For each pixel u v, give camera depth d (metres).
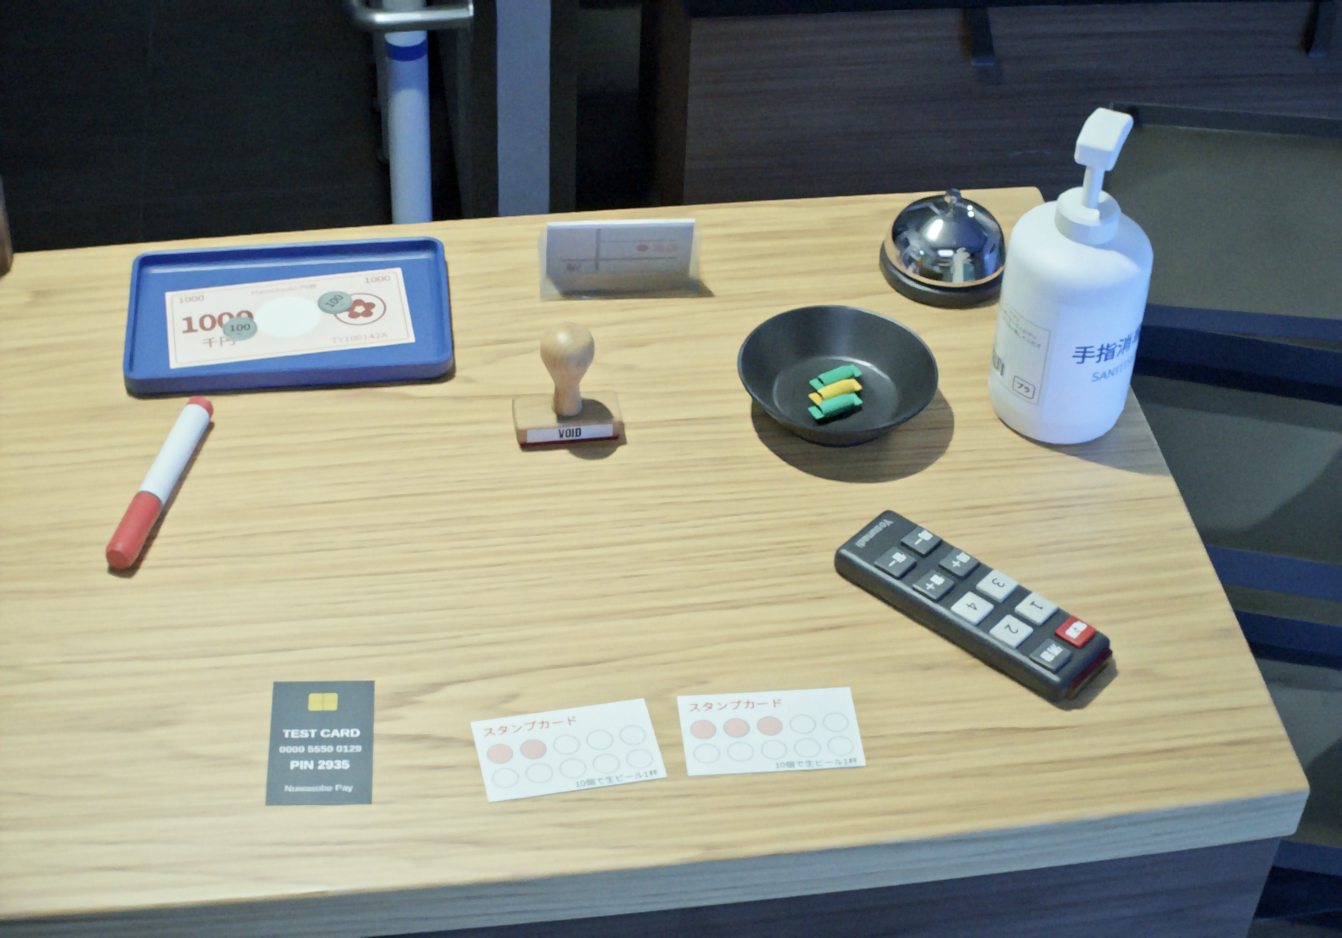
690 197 2.914
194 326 1.436
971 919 1.233
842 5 2.750
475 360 1.429
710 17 2.745
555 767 1.186
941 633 1.265
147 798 1.159
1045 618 1.254
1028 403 1.373
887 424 1.347
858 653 1.256
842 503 1.345
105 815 1.149
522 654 1.246
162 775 1.171
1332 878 2.287
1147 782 1.193
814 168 2.914
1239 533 2.013
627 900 1.158
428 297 1.466
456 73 2.905
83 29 3.411
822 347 1.428
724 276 1.502
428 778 1.178
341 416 1.386
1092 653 1.239
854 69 2.823
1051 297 1.319
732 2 2.724
